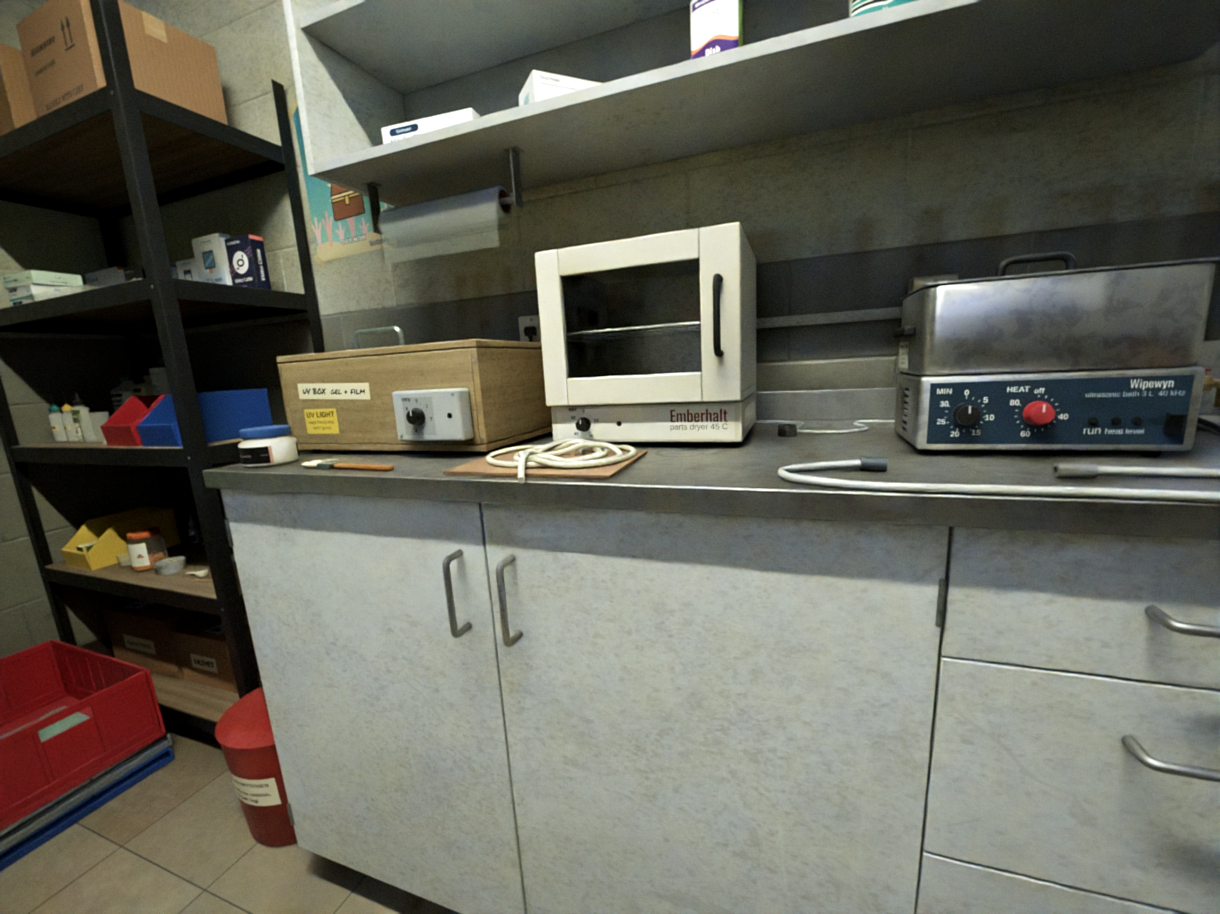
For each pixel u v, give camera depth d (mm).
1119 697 452
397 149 911
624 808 680
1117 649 445
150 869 1066
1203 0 606
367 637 793
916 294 627
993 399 579
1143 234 803
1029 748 487
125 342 1735
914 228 912
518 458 694
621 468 630
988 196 864
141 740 1312
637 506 560
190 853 1100
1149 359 523
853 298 968
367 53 1035
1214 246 776
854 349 986
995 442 587
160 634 1547
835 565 517
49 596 1548
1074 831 487
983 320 568
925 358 601
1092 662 454
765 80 746
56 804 1162
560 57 1054
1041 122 820
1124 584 434
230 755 1054
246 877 1040
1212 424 616
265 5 1306
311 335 1420
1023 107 826
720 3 770
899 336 665
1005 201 858
